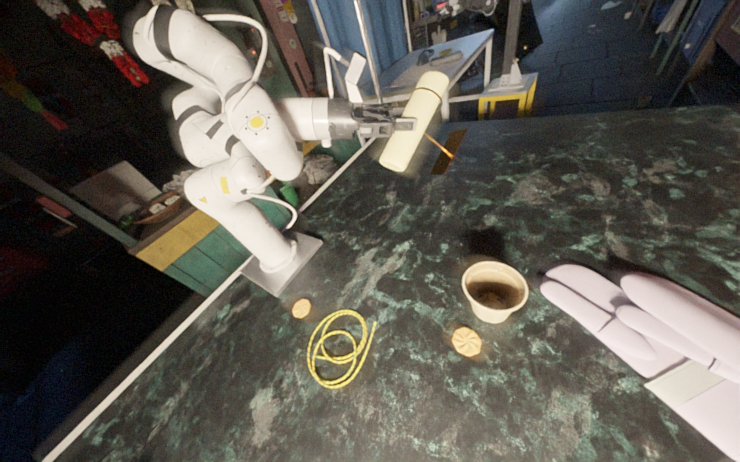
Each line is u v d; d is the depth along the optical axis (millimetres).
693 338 286
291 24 2659
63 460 462
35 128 2212
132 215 1348
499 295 425
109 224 1053
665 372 289
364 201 786
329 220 770
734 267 353
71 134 2388
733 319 302
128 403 509
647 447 262
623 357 314
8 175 2149
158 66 459
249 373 472
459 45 1957
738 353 264
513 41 1545
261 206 1635
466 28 4313
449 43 2155
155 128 2892
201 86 528
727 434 244
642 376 302
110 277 2488
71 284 2599
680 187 472
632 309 331
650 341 312
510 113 1853
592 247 440
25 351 1984
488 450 297
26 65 2108
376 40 2041
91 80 2419
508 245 498
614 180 534
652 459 255
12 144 2133
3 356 1813
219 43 420
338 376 416
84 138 2461
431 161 836
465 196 650
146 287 2121
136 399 510
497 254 491
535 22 2774
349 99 407
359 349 435
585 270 404
